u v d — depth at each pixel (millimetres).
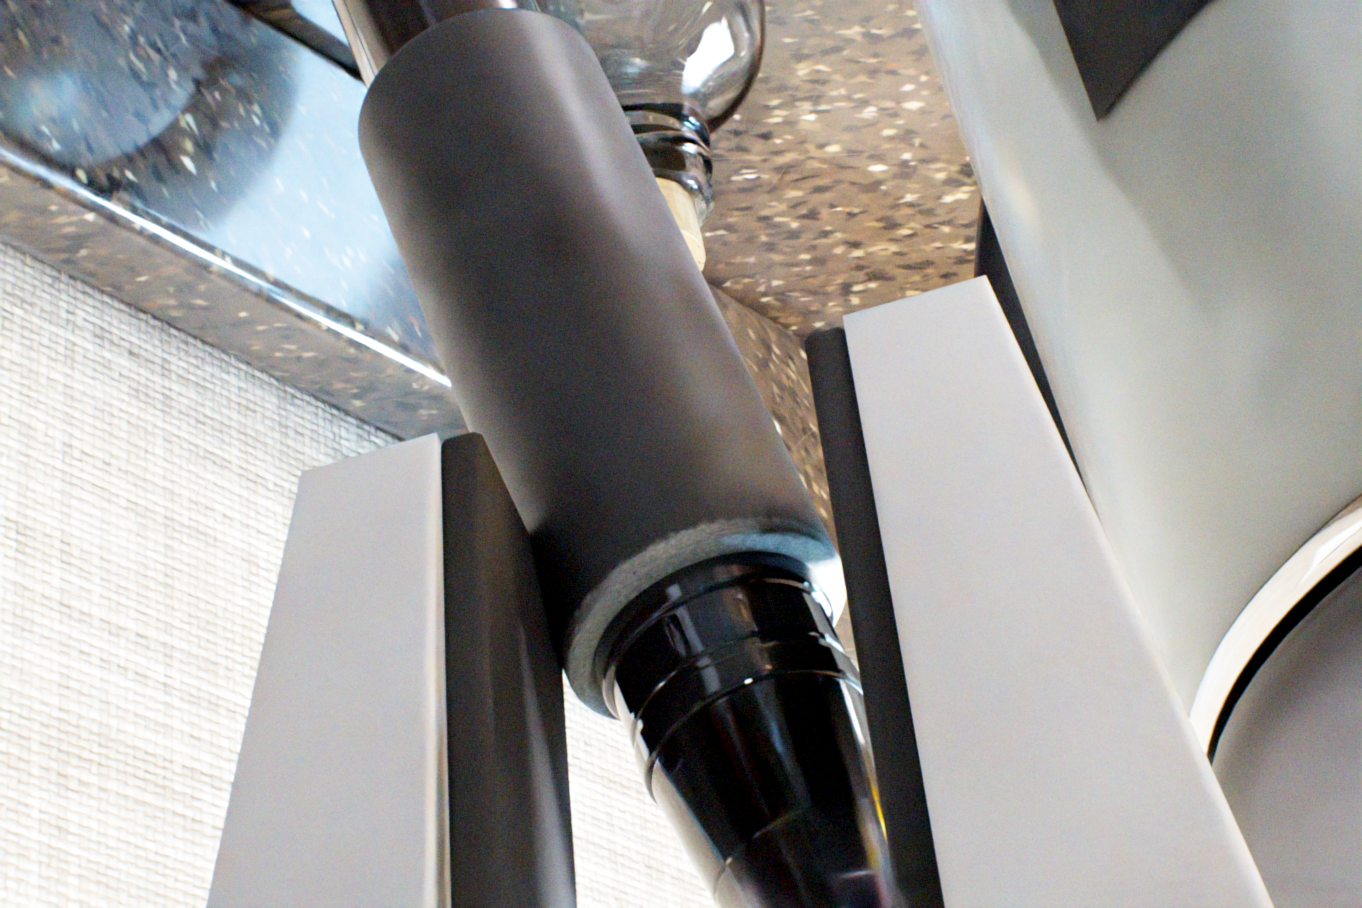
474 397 142
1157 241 253
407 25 156
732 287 544
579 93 150
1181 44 252
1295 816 249
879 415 123
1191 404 248
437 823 113
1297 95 239
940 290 128
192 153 437
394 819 114
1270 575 237
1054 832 103
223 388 450
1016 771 105
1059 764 105
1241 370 241
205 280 433
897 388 124
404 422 468
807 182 520
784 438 532
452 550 126
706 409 135
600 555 131
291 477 453
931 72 499
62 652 398
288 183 453
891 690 113
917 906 106
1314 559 231
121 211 420
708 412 135
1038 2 273
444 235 146
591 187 144
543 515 135
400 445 132
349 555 127
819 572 134
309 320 444
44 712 390
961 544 116
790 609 130
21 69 416
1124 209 258
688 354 138
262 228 442
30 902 372
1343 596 227
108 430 426
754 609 129
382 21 157
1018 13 277
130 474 425
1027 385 122
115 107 428
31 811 380
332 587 126
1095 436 270
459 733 118
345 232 458
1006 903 101
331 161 464
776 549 132
